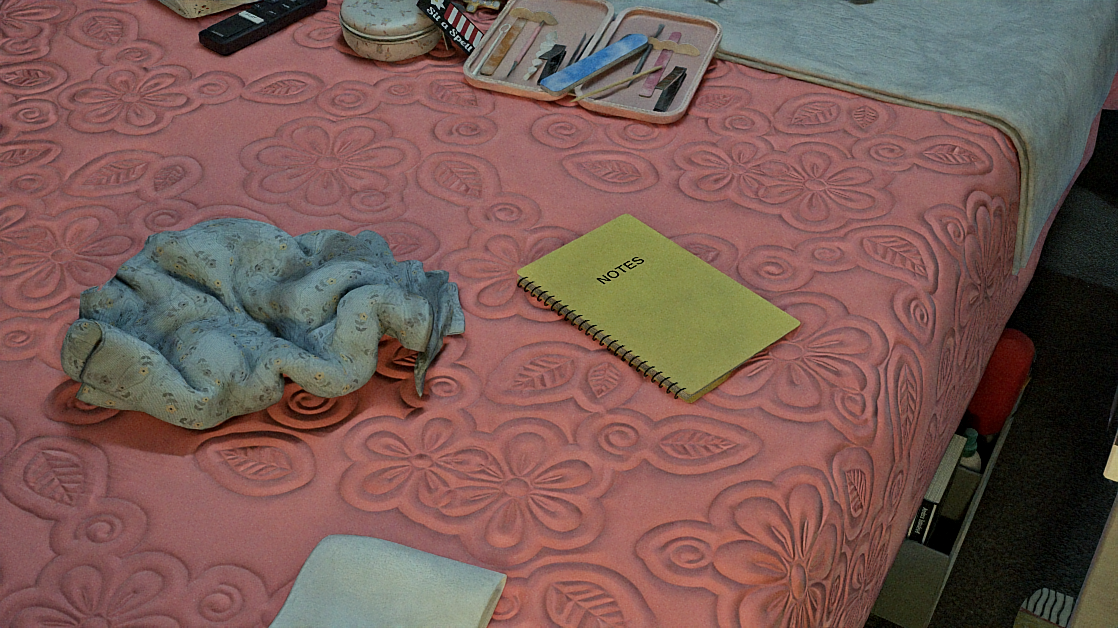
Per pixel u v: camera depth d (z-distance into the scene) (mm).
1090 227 2276
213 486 1029
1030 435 1910
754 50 1500
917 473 1271
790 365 1129
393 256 1241
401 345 1151
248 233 1149
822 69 1470
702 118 1422
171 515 1007
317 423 1081
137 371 1041
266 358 1047
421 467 1048
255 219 1278
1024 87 1436
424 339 1068
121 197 1299
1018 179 1420
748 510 1003
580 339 1161
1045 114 1432
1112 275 2182
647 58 1485
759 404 1094
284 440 1066
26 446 1056
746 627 938
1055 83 1466
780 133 1401
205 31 1501
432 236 1264
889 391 1135
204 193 1307
